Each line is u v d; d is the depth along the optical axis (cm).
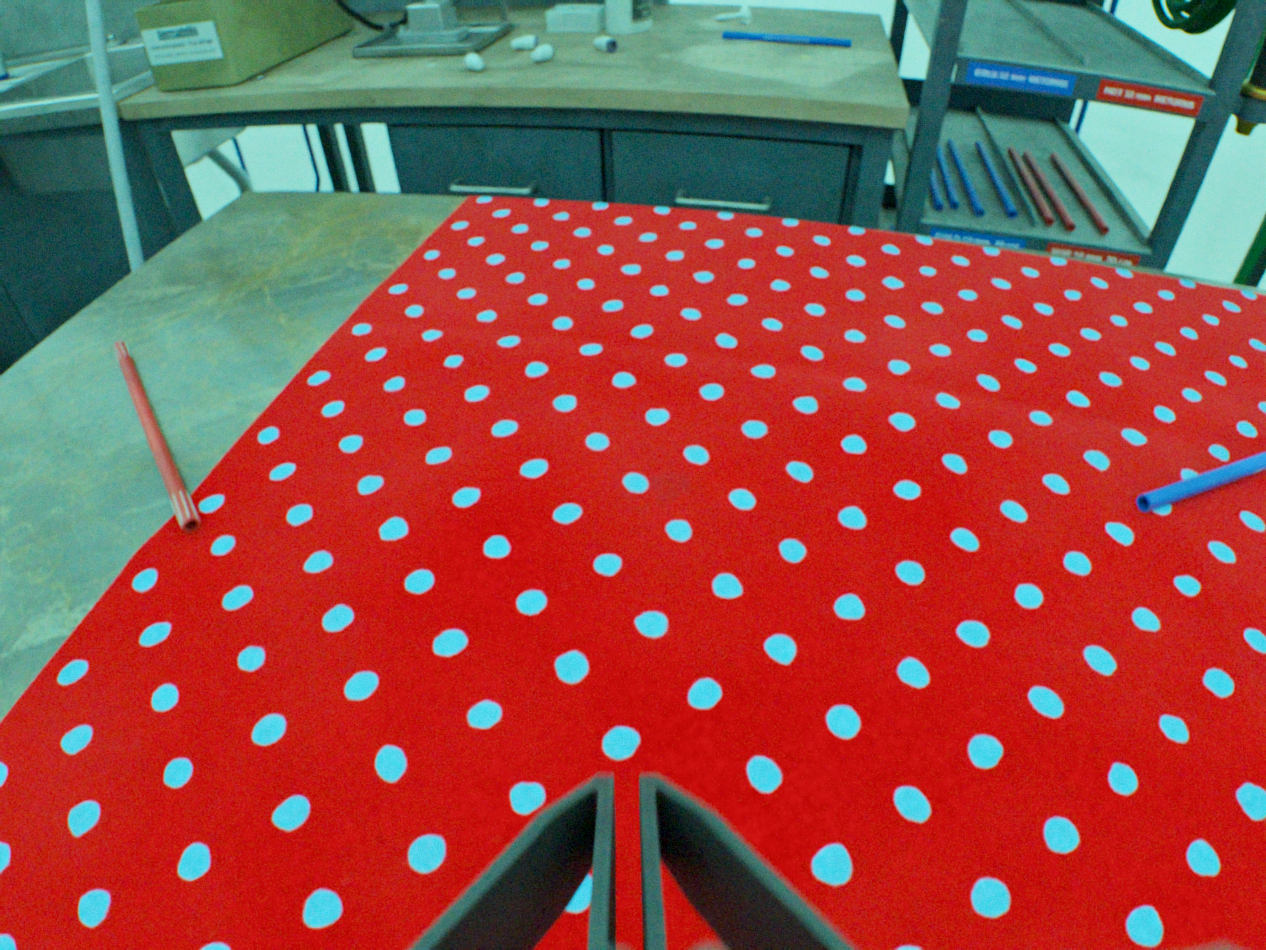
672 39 107.1
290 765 33.6
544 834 10.0
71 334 64.9
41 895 28.2
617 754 34.0
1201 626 37.6
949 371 55.3
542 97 90.1
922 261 68.8
